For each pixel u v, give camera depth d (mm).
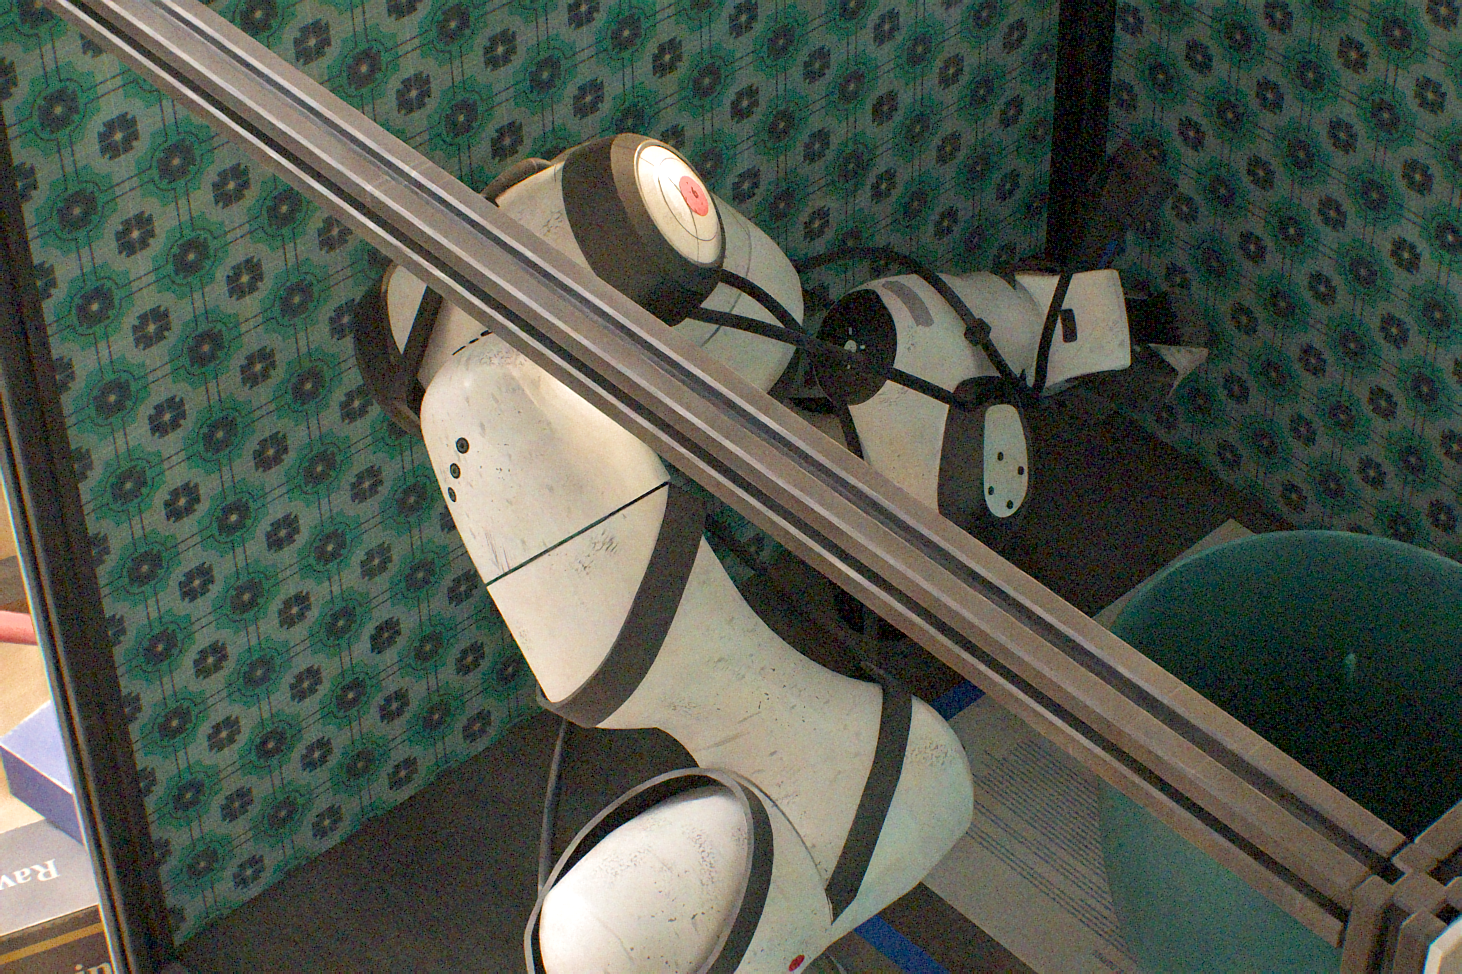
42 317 1617
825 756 1560
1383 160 2046
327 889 2036
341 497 1900
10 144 1584
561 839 2068
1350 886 933
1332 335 2164
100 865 1893
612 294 1155
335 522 1907
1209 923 1778
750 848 1513
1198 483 2328
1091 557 2268
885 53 2065
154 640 1844
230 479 1822
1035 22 2168
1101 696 995
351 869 2049
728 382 1115
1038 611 1026
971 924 2008
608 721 1561
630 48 1884
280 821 2013
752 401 1107
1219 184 2182
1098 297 1953
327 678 1975
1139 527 2292
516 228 1186
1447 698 1959
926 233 2201
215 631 1878
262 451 1830
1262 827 953
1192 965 1819
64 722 1814
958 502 1898
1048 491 2323
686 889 1512
